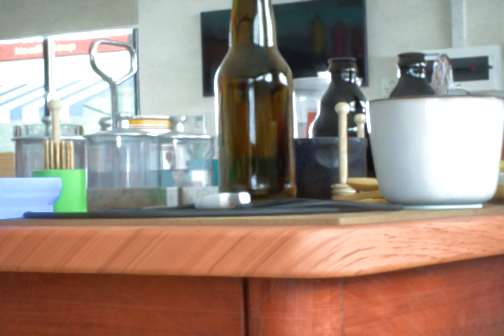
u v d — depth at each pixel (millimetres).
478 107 777
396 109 783
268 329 610
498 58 5875
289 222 615
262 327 613
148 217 672
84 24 7170
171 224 652
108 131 990
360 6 6202
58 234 637
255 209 677
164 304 657
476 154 779
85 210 897
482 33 5964
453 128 773
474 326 806
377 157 804
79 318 686
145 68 6974
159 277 658
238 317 633
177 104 6864
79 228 636
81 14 7181
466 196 782
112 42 1058
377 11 6246
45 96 7380
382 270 593
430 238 639
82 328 685
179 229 603
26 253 648
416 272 731
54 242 638
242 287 633
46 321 698
